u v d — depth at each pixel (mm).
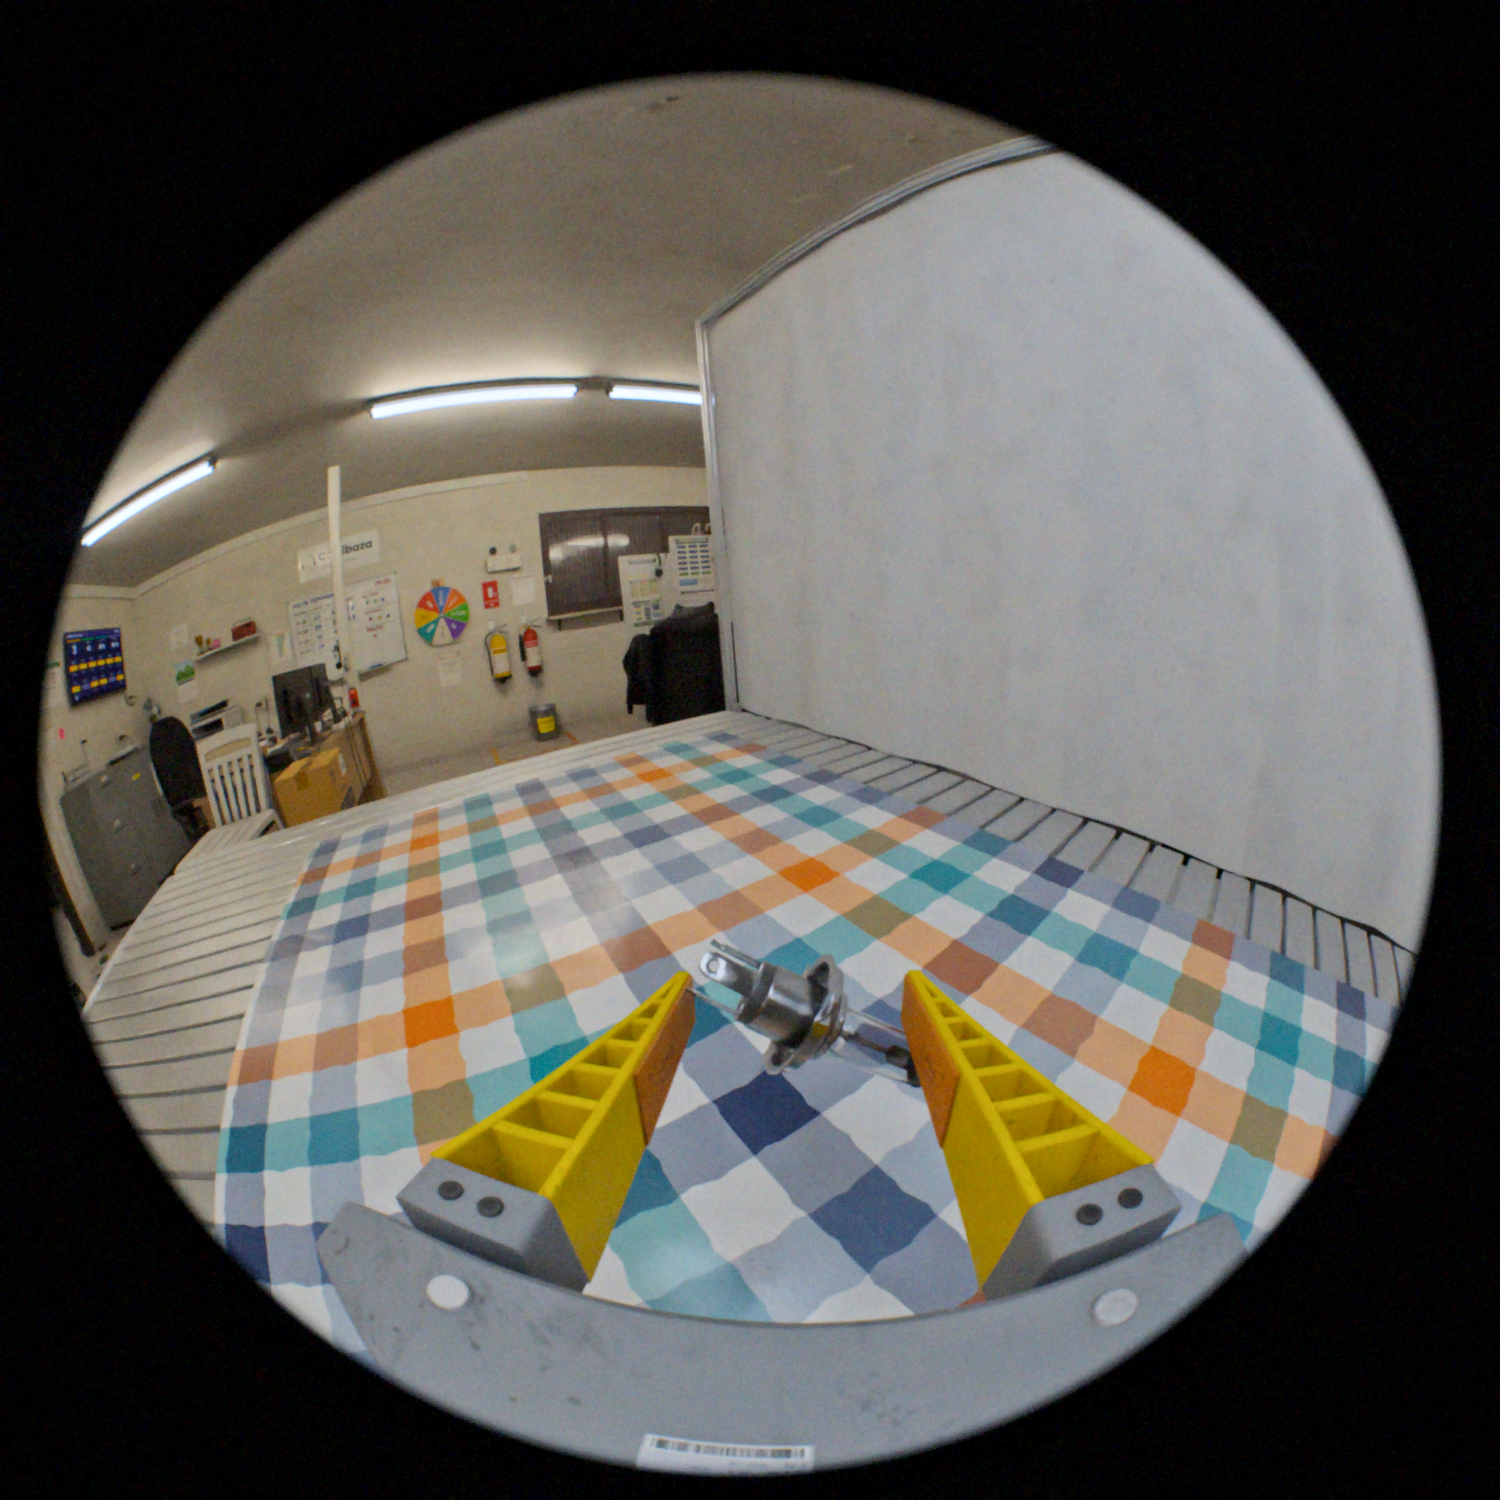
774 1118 223
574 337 1589
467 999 311
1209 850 357
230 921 362
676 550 2382
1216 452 234
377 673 3406
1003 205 232
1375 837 160
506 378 1829
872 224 394
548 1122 79
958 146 352
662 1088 109
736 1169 193
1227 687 313
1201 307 143
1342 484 113
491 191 488
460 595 3607
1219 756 336
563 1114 78
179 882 427
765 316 664
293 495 2125
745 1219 164
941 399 489
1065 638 467
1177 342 199
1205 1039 185
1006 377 393
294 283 424
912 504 594
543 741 4205
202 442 859
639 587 3157
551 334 1510
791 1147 204
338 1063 227
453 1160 56
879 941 358
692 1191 181
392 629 3374
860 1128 209
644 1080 97
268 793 1333
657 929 395
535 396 2039
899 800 596
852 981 321
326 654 3077
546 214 686
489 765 3679
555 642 4244
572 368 1913
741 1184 184
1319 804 232
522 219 676
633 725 4453
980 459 479
